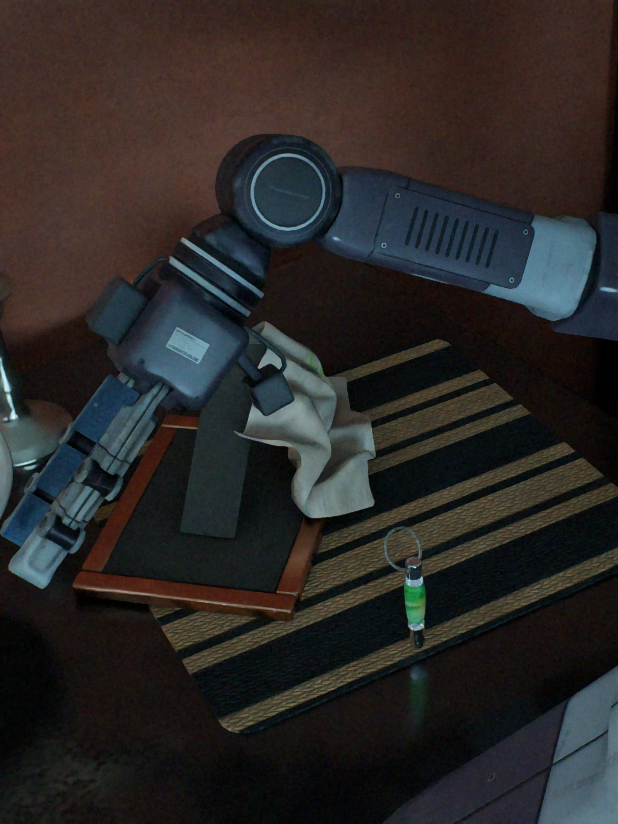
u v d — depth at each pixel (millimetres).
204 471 1060
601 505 1058
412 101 1512
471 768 409
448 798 407
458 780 411
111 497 828
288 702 917
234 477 1054
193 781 872
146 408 828
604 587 988
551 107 1642
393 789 855
